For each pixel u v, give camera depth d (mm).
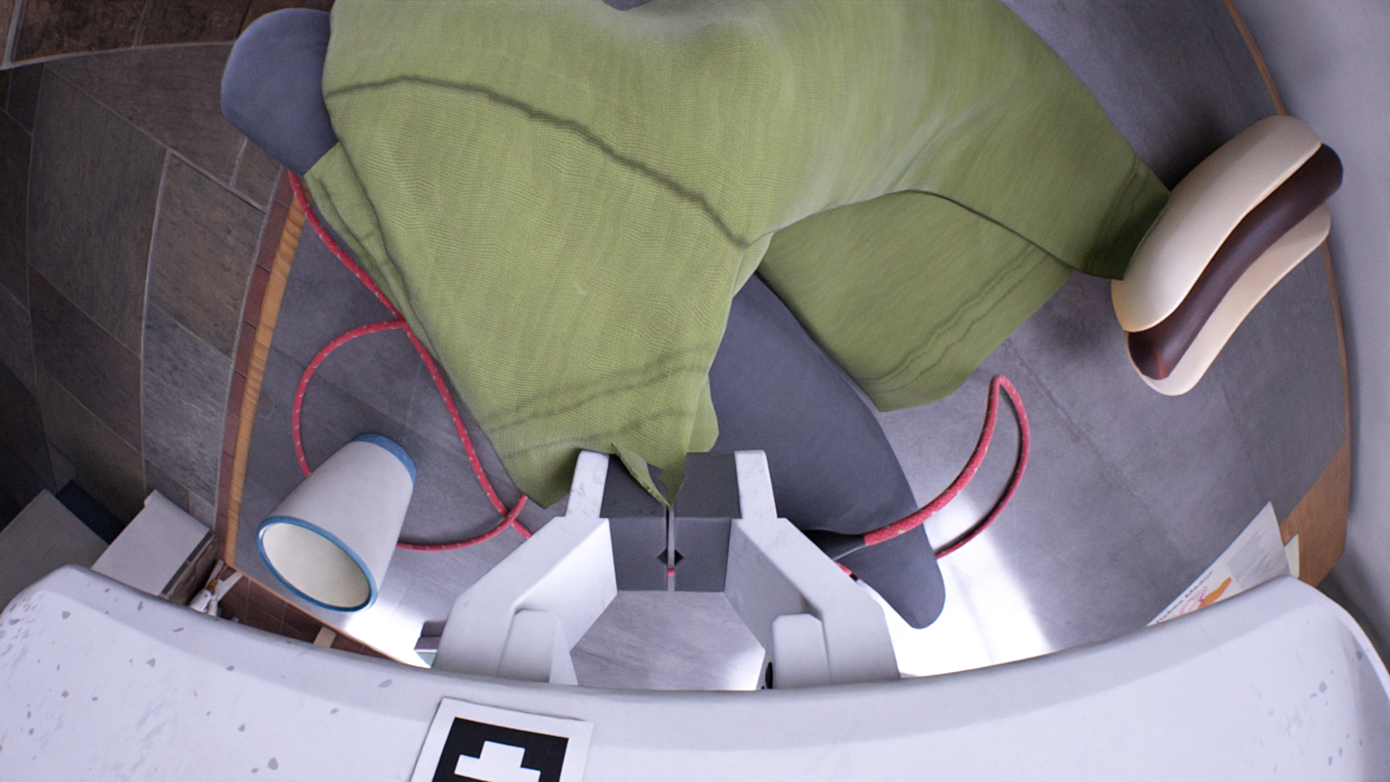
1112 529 230
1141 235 135
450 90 76
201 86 813
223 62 792
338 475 191
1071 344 182
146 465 1347
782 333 116
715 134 81
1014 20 118
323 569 198
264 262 993
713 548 78
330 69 76
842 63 89
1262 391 180
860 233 168
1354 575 285
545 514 240
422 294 82
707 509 76
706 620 270
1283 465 203
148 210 943
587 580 75
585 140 79
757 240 92
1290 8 85
